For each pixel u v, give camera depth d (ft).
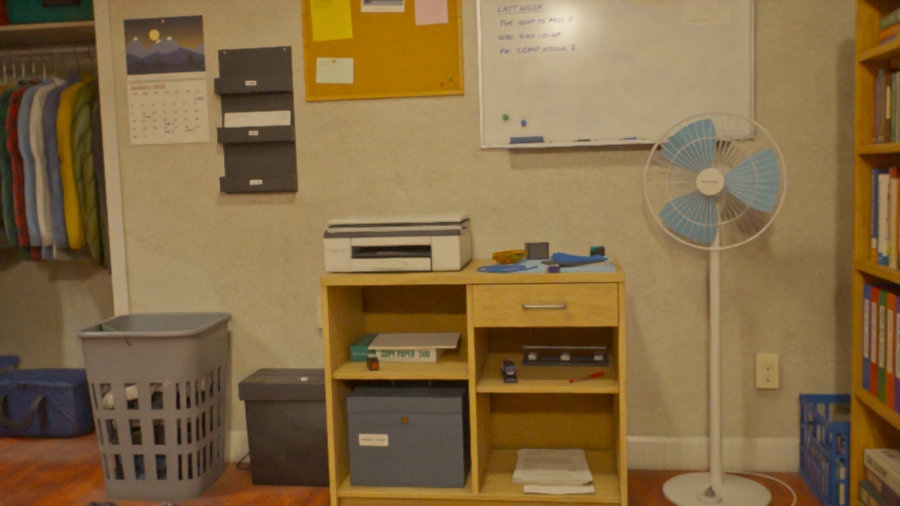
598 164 9.300
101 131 10.762
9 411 11.371
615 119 9.185
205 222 9.993
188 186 9.980
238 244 9.963
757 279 9.182
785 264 9.127
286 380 9.266
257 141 9.628
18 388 11.336
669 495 8.613
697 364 9.357
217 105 9.837
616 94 9.158
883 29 7.259
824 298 9.104
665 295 9.334
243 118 9.776
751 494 8.493
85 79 11.323
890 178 7.196
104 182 10.864
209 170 9.926
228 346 10.101
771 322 9.205
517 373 8.742
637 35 9.070
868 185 7.636
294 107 9.713
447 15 9.333
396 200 9.651
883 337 7.243
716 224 8.213
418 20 9.382
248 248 9.950
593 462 9.130
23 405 11.340
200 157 9.926
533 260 9.080
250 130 9.627
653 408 9.470
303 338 9.962
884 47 6.917
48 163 10.958
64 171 10.932
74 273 12.922
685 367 9.378
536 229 9.462
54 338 13.071
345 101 9.624
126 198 10.102
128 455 8.989
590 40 9.142
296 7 9.599
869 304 7.569
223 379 9.642
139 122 9.973
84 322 12.976
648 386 9.455
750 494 8.490
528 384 8.282
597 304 7.934
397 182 9.629
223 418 9.692
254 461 9.351
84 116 10.805
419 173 9.585
